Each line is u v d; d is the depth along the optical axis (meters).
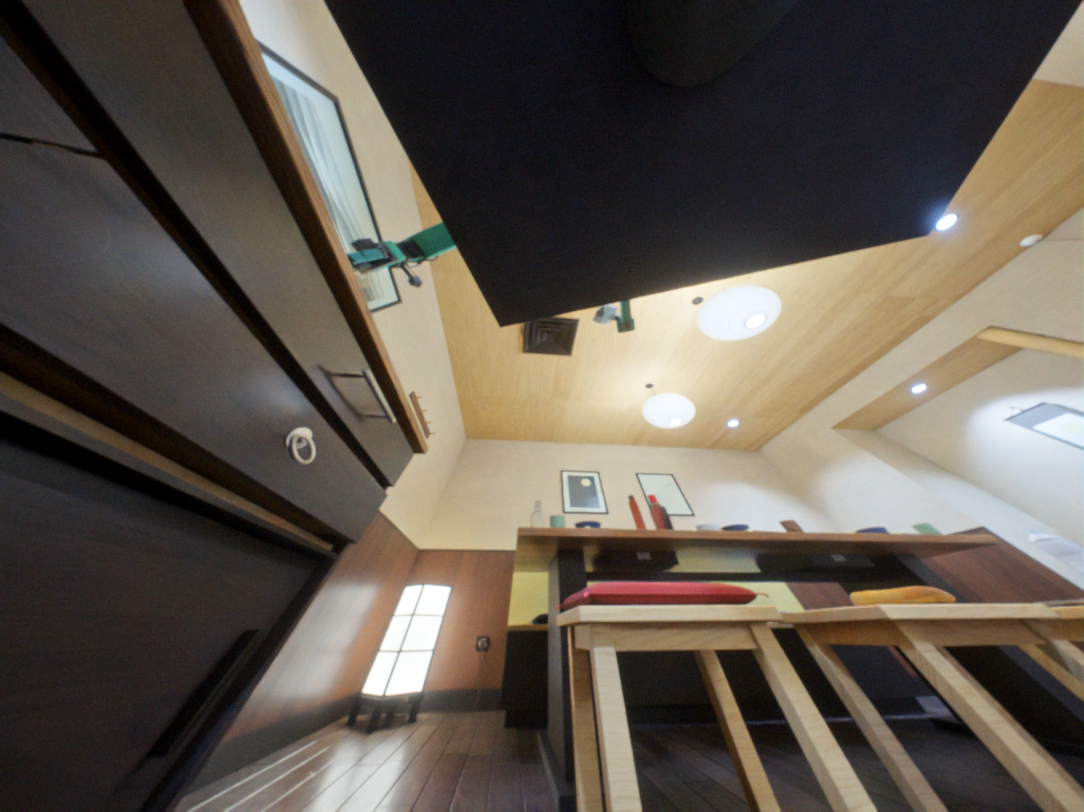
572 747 0.695
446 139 0.234
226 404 0.283
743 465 3.295
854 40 0.197
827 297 1.949
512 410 2.891
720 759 0.824
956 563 1.863
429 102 0.218
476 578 1.936
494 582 1.923
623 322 0.852
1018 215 1.574
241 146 0.273
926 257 1.746
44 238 0.171
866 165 0.250
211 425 0.272
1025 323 1.693
